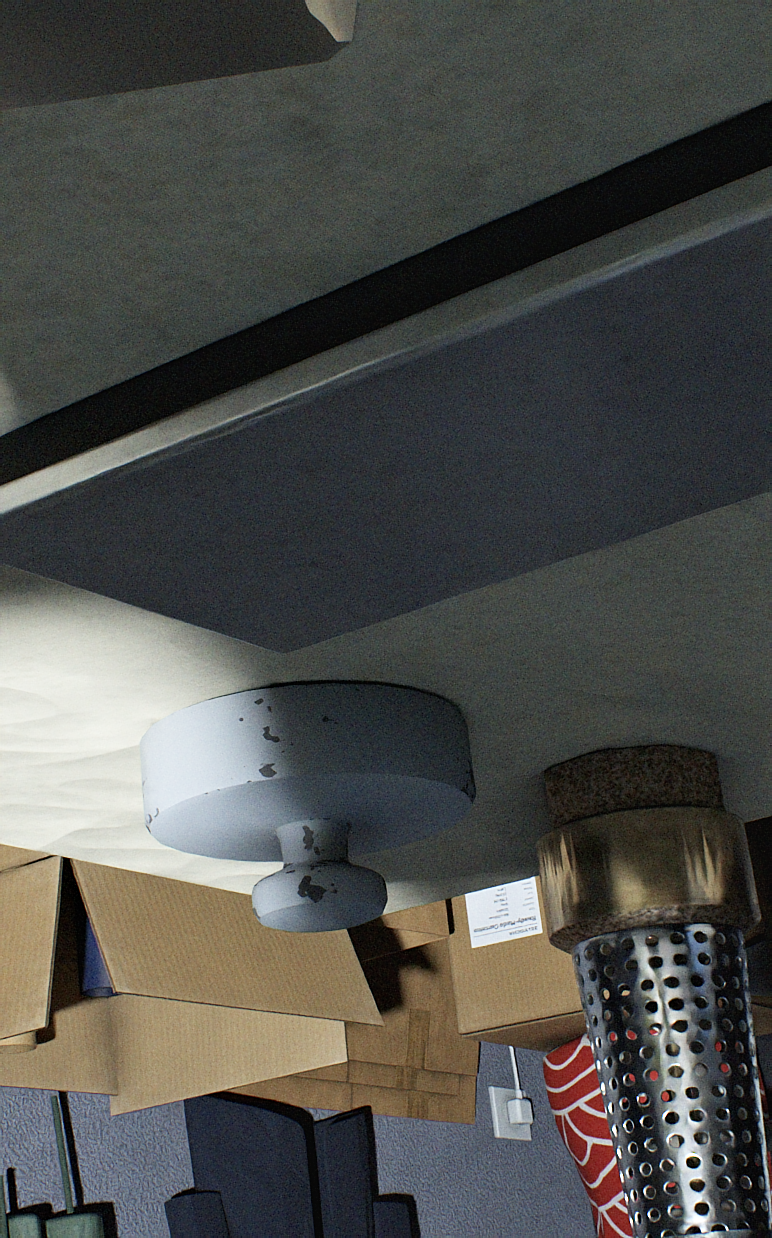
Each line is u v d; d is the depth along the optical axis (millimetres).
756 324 337
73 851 635
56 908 1947
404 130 315
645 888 569
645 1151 554
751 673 543
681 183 320
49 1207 2697
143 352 368
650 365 346
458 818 551
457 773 531
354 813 537
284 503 382
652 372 349
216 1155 2819
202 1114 2836
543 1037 2976
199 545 396
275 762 512
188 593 416
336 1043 2165
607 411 360
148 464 364
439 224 339
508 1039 2966
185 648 495
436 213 336
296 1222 2834
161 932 1993
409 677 525
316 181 325
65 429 380
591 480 384
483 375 345
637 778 585
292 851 536
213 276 347
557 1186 3513
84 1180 2755
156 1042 2312
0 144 309
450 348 335
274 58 62
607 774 586
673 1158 551
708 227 312
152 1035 2318
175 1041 2296
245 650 499
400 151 320
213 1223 2751
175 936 2003
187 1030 2290
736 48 304
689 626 509
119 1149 2818
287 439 359
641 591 486
